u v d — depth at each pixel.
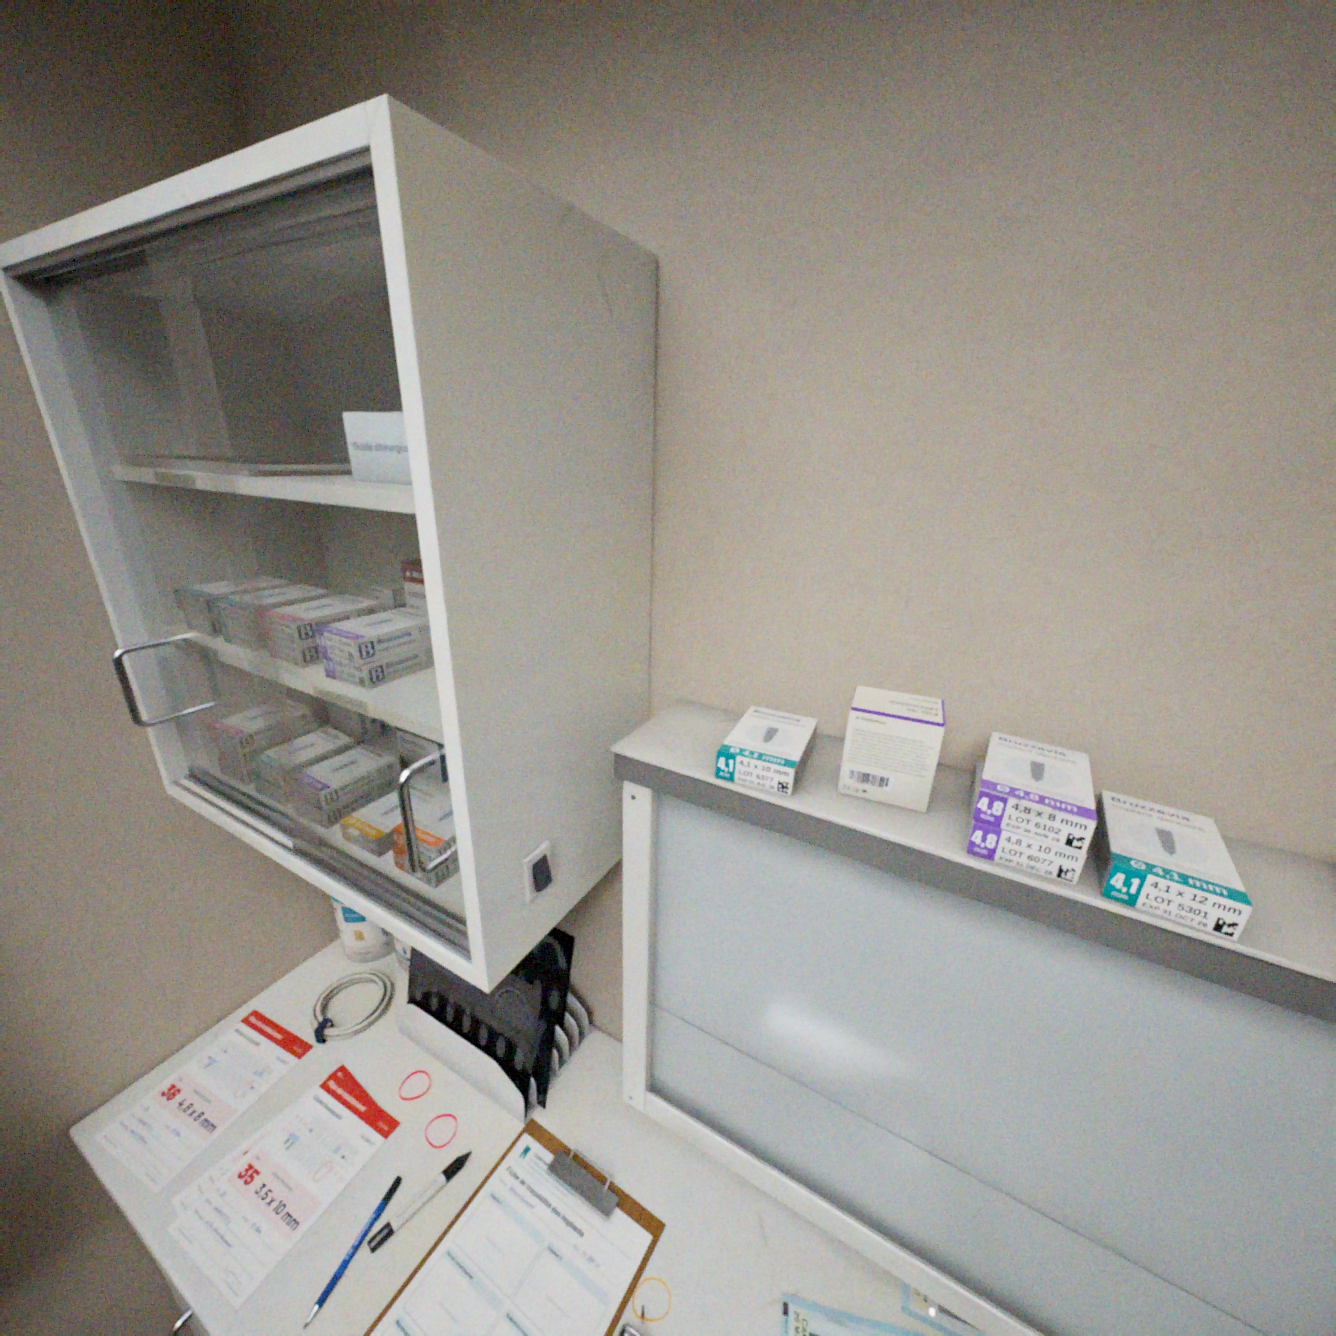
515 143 0.561
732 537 0.571
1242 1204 0.410
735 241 0.490
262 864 0.940
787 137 0.450
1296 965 0.329
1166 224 0.364
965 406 0.445
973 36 0.382
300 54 0.655
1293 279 0.345
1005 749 0.449
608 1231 0.689
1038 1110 0.467
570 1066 0.875
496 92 0.555
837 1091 0.569
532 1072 0.816
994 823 0.398
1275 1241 0.406
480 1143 0.775
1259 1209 0.405
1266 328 0.357
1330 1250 0.390
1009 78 0.379
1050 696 0.475
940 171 0.411
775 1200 0.725
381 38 0.599
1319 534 0.372
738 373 0.521
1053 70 0.369
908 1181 0.559
